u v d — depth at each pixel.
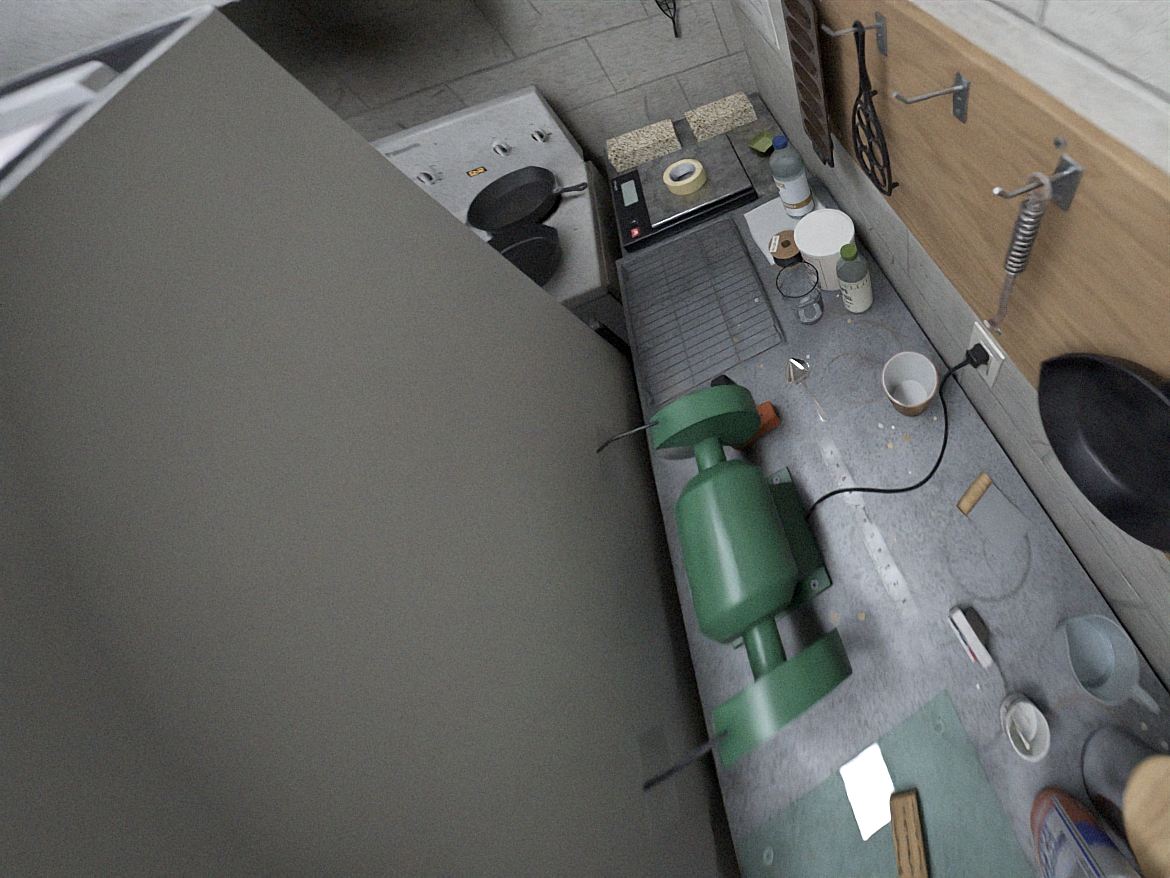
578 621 0.515
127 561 0.208
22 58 0.542
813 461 0.812
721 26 1.495
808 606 0.678
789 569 0.569
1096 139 0.305
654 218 1.231
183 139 0.327
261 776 0.218
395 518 0.367
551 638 0.465
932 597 0.674
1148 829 0.406
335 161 0.476
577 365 0.815
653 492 0.867
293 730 0.241
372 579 0.326
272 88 0.431
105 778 0.168
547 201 1.235
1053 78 0.335
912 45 0.468
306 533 0.298
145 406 0.243
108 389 0.230
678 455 0.706
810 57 0.673
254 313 0.329
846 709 0.601
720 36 1.516
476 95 1.275
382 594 0.328
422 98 1.212
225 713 0.217
